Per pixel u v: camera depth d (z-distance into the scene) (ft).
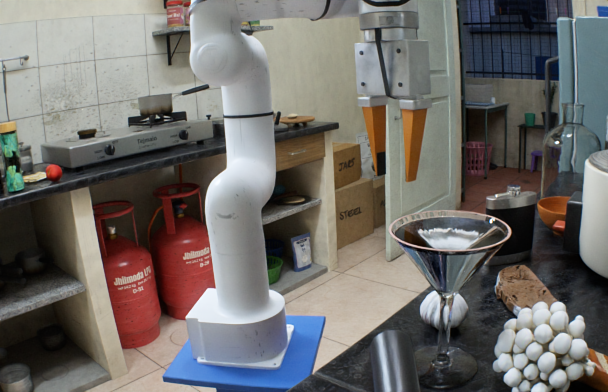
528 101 15.953
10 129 4.676
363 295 8.243
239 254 2.277
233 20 2.065
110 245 6.660
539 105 15.708
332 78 11.667
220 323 2.298
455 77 11.057
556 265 2.293
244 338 2.304
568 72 4.214
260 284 2.360
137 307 6.693
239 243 2.260
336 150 10.182
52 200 5.866
